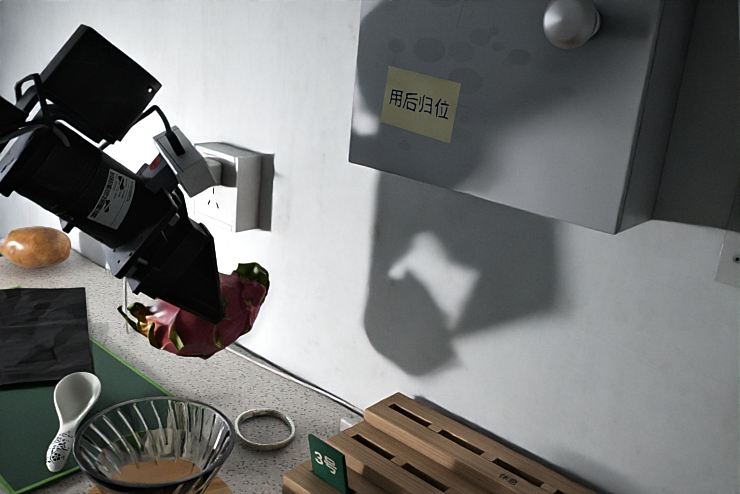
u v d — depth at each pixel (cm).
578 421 57.3
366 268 70.3
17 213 127.1
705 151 47.0
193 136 85.9
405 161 55.6
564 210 47.2
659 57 42.8
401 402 66.7
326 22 68.0
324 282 74.8
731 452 49.3
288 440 67.3
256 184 78.4
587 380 56.1
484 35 48.9
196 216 82.6
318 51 69.4
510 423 61.9
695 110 47.0
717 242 47.5
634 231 51.3
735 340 47.8
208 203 80.8
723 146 46.2
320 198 72.9
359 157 58.8
